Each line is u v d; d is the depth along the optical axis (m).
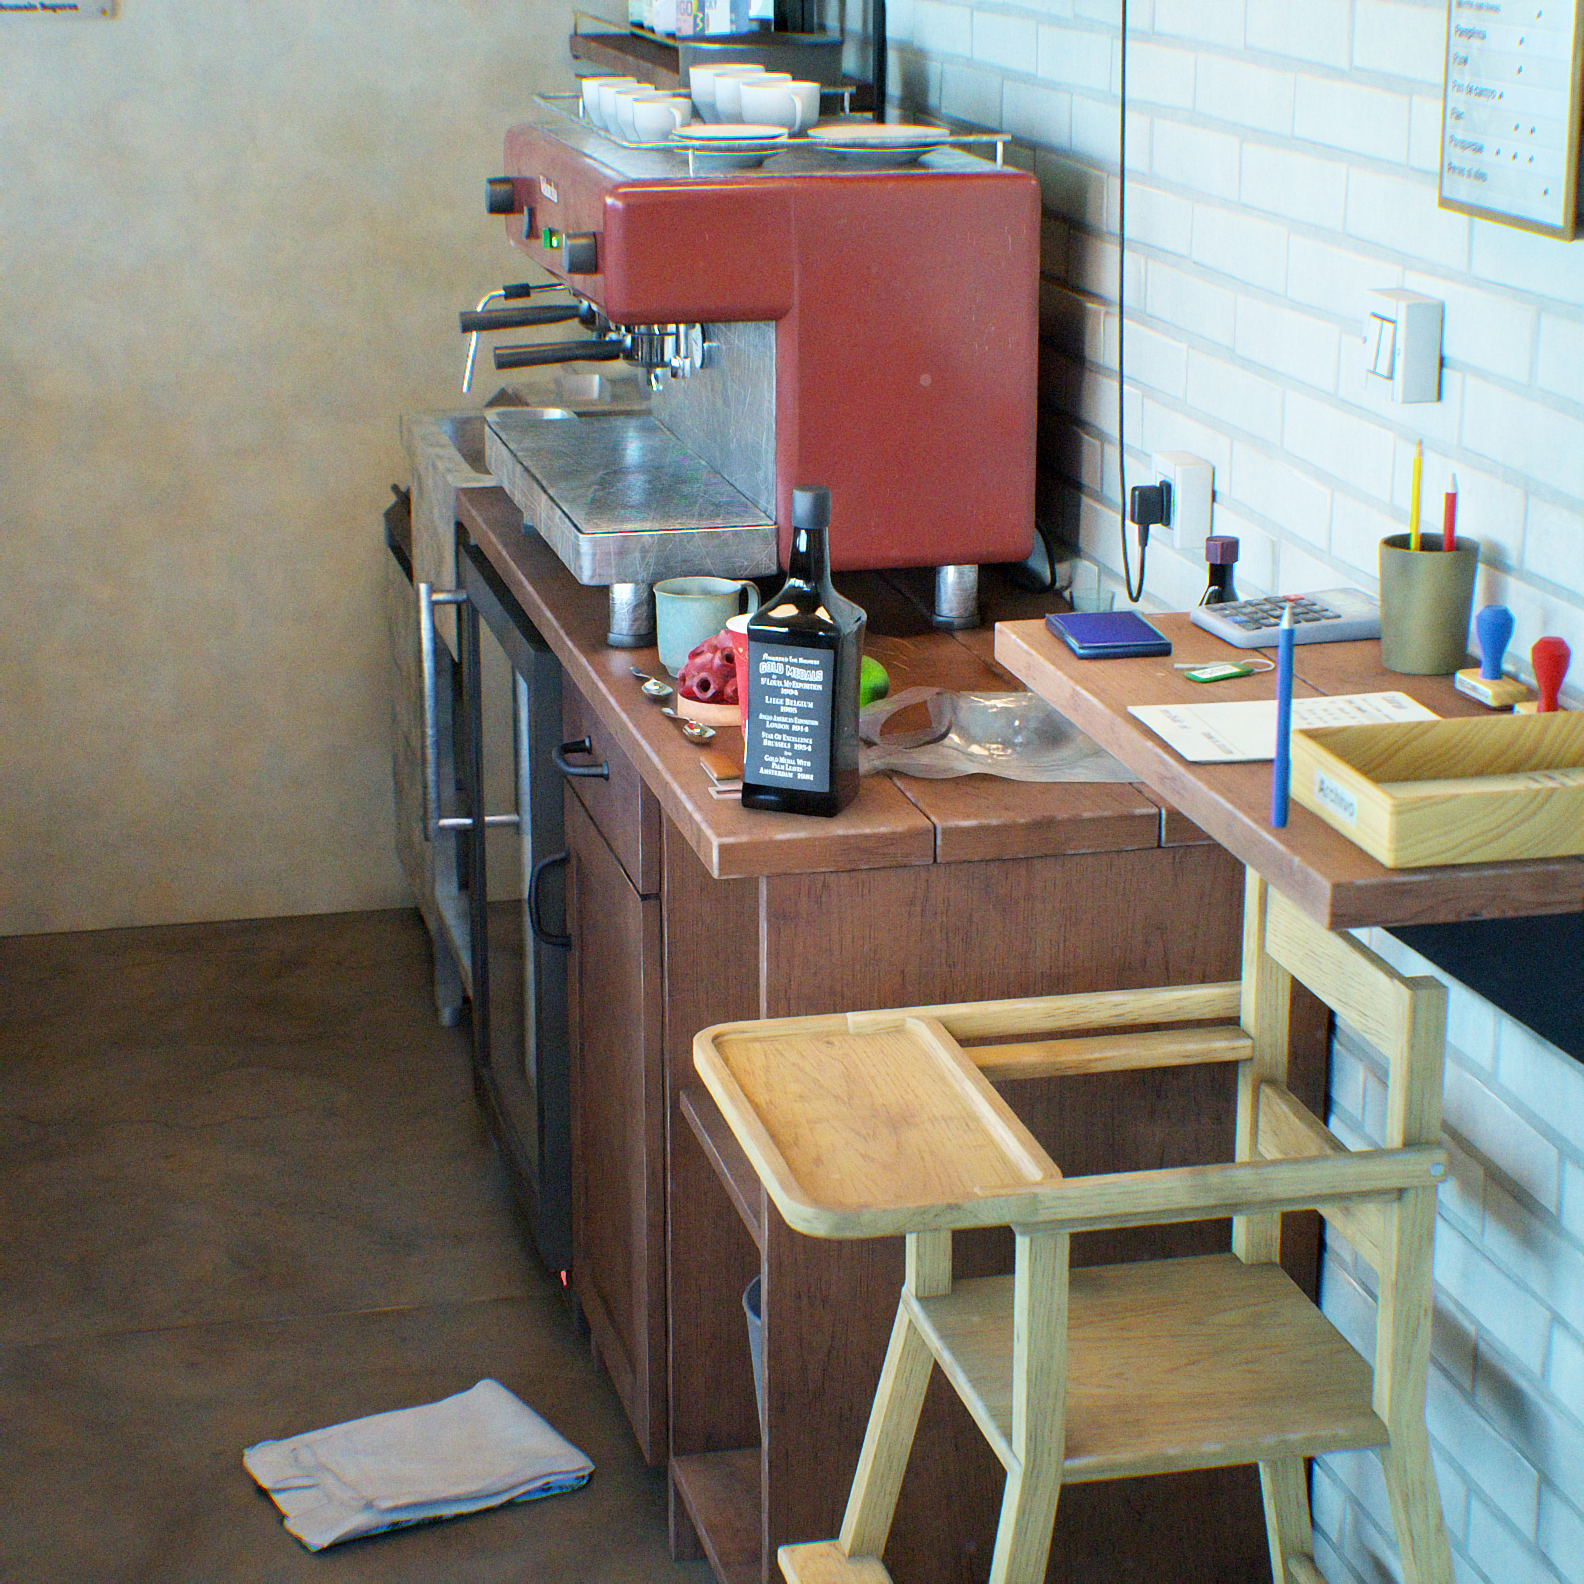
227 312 5.218
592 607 3.608
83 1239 4.256
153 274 5.179
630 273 3.295
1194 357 3.231
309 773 5.441
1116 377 3.468
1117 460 3.476
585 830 3.582
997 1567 2.494
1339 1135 2.995
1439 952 2.235
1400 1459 2.536
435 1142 4.565
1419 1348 2.518
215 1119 4.644
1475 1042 2.703
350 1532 3.485
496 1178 4.443
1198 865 2.914
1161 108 3.285
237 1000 5.108
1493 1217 2.686
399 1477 3.609
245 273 5.209
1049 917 2.895
